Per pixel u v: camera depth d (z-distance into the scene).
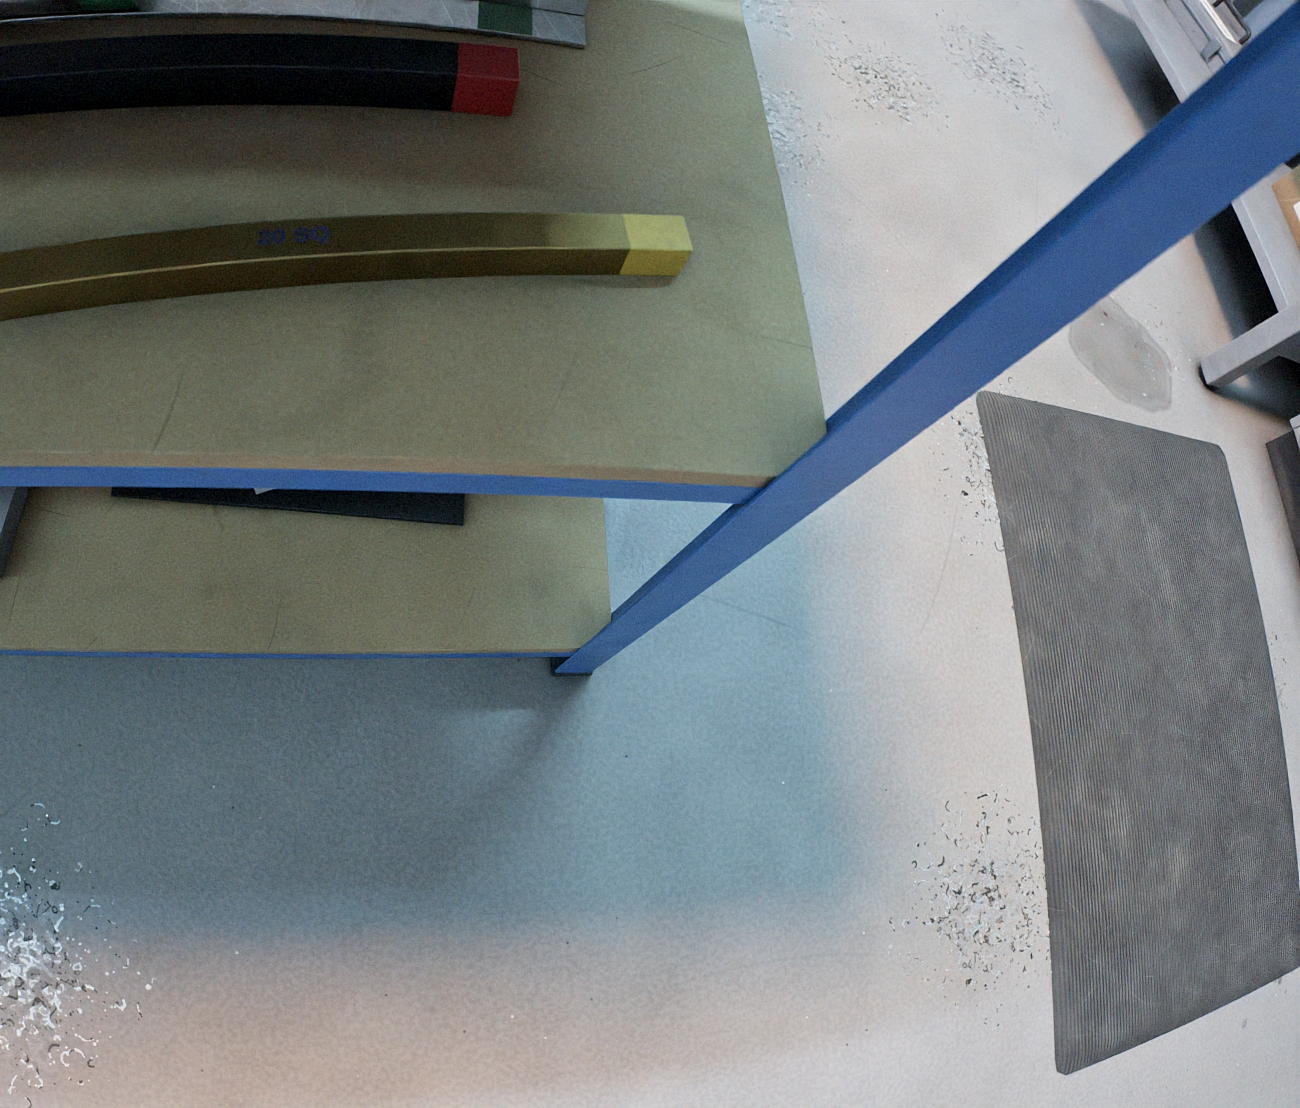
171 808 0.627
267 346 0.298
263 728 0.675
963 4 1.457
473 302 0.333
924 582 0.957
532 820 0.733
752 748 0.825
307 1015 0.616
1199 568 1.146
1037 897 0.890
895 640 0.920
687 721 0.811
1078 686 0.986
